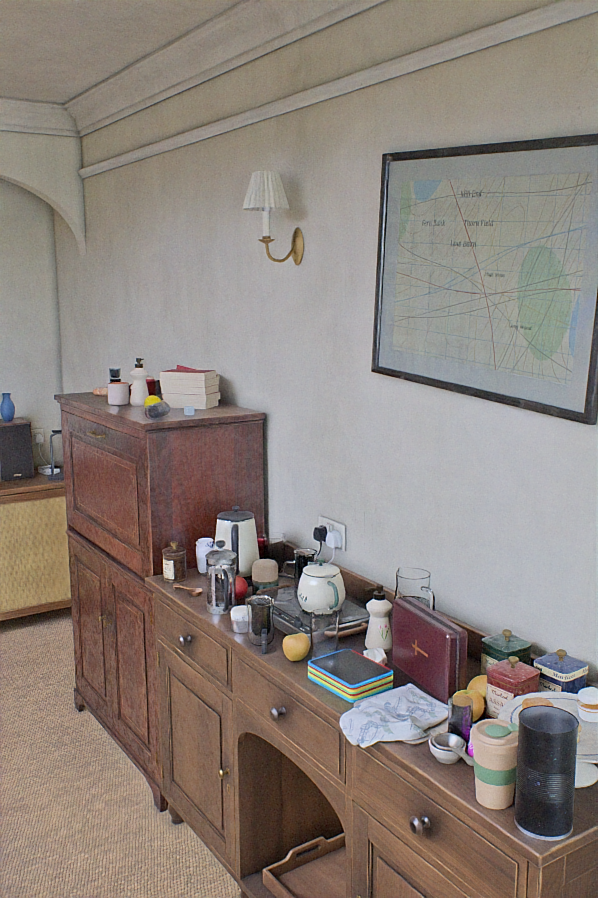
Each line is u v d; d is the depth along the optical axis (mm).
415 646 2081
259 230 2994
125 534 3105
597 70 1789
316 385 2791
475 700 1864
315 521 2879
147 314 3889
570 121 1858
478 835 1608
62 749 3483
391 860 1878
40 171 4295
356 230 2531
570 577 1985
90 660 3607
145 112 3688
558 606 2024
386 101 2360
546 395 1975
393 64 2285
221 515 2786
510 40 1973
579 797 1620
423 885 1774
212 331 3369
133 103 3722
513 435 2089
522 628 2129
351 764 1959
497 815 1567
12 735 3595
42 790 3199
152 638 2978
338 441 2718
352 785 1961
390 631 2272
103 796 3159
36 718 3736
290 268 2851
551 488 2006
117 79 3639
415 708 1954
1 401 4876
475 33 2031
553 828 1491
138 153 3738
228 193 3152
